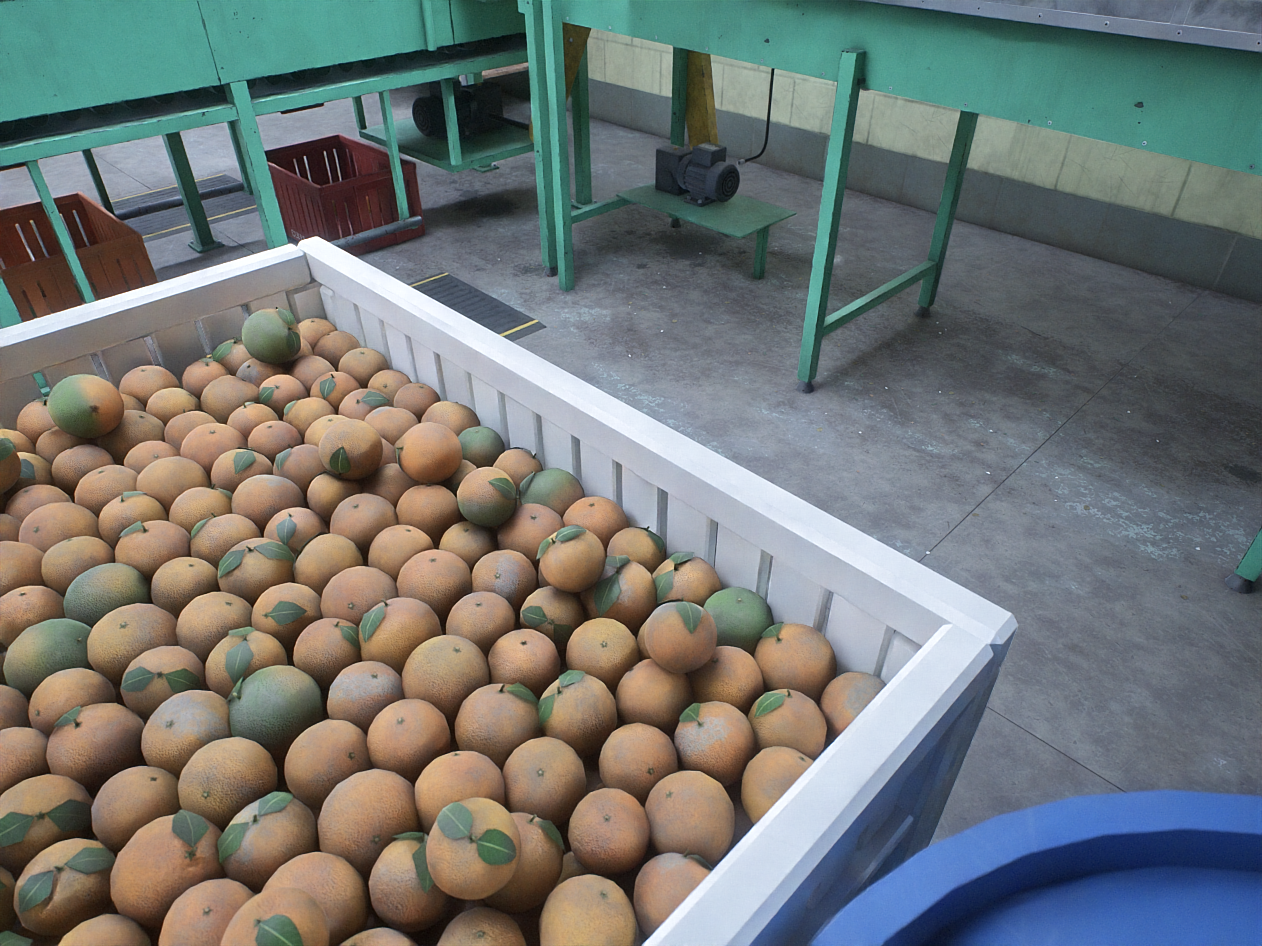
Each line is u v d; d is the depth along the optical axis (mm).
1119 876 402
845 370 2479
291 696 743
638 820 660
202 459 1051
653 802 683
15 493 1008
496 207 3565
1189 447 2167
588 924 587
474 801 608
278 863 642
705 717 737
